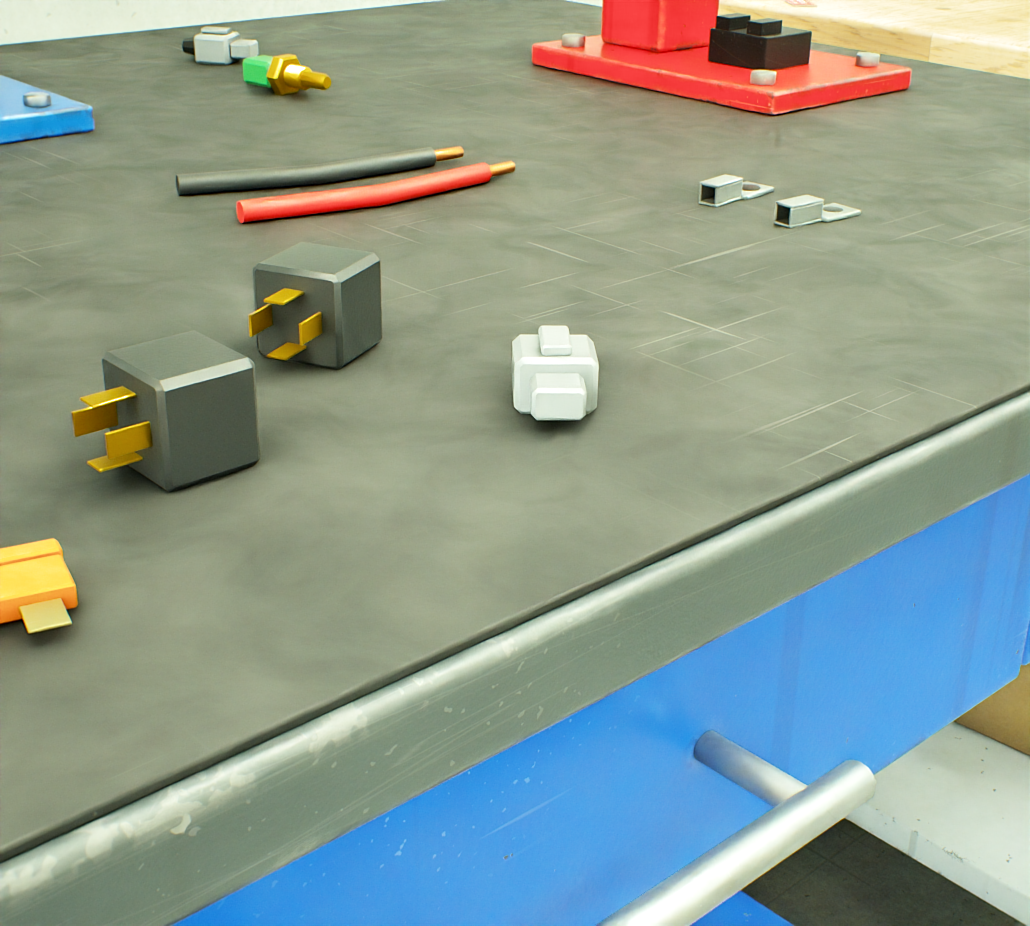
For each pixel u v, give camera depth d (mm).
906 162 661
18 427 377
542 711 307
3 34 898
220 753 255
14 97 687
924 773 1341
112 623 292
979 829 1271
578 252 525
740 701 419
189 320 452
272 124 702
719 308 473
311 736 266
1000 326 463
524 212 571
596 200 590
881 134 712
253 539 325
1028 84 840
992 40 983
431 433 379
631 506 343
